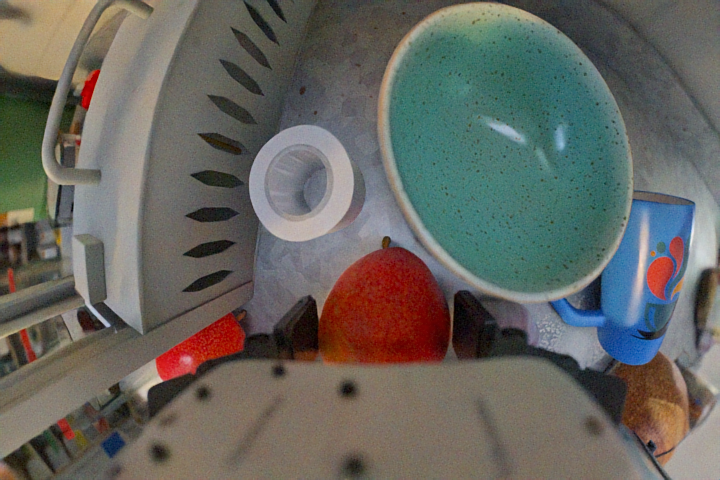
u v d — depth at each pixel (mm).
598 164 80
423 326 99
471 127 123
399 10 132
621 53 66
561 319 143
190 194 101
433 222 109
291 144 113
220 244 183
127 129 69
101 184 77
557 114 94
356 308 105
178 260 102
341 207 113
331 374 54
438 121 121
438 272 157
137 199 72
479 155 127
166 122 74
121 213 75
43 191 267
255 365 59
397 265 115
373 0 134
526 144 116
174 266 100
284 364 60
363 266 121
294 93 157
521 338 71
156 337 91
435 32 77
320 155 111
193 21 62
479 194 129
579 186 94
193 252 191
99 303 94
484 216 126
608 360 134
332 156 110
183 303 111
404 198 83
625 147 58
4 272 451
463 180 130
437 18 69
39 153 217
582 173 92
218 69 90
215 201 121
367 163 156
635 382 89
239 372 55
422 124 116
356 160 157
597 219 81
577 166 94
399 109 96
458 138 126
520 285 88
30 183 214
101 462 1108
